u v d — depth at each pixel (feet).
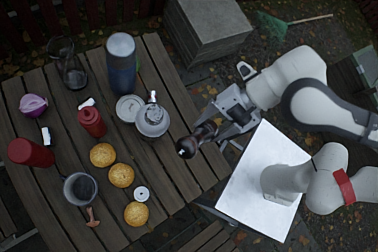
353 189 1.982
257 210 2.892
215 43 4.556
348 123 1.231
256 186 2.987
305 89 1.221
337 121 1.234
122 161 1.910
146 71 2.274
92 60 1.935
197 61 4.915
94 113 1.437
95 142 1.798
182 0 4.117
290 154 3.489
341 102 1.231
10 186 2.430
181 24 4.354
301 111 1.221
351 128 1.236
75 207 1.543
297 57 1.494
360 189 1.958
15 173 1.291
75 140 1.688
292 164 3.459
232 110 1.588
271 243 5.097
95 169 1.740
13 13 2.195
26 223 2.444
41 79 1.587
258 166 3.093
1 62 2.653
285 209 3.155
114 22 3.970
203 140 1.709
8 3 2.693
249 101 1.612
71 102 1.734
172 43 4.971
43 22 3.115
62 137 1.620
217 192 4.701
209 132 1.773
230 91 1.624
